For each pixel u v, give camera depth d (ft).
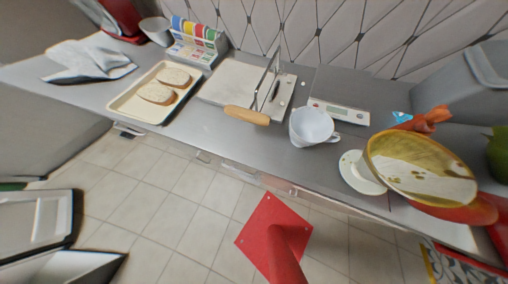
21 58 2.981
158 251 2.958
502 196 0.835
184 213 3.262
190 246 2.979
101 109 1.107
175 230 3.112
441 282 2.846
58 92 1.172
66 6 3.218
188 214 3.251
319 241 3.020
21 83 1.197
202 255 2.909
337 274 2.800
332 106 1.049
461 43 1.012
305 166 0.895
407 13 0.944
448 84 0.945
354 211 1.531
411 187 0.640
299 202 3.372
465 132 1.016
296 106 1.143
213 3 1.244
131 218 3.241
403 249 3.017
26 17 2.948
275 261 1.583
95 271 2.491
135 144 4.122
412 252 3.004
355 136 1.004
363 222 3.202
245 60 1.441
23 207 2.884
